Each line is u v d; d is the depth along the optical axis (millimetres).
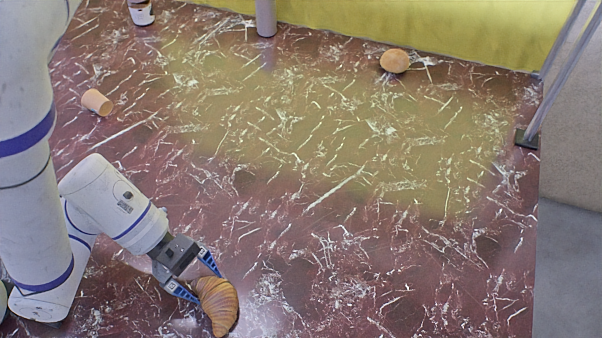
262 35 1570
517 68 1480
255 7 1510
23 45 418
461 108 1379
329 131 1322
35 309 824
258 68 1483
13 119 461
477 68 1488
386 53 1453
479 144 1295
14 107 452
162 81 1444
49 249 702
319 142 1297
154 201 1176
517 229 1132
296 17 1601
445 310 1010
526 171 1239
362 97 1406
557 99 1720
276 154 1270
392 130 1325
